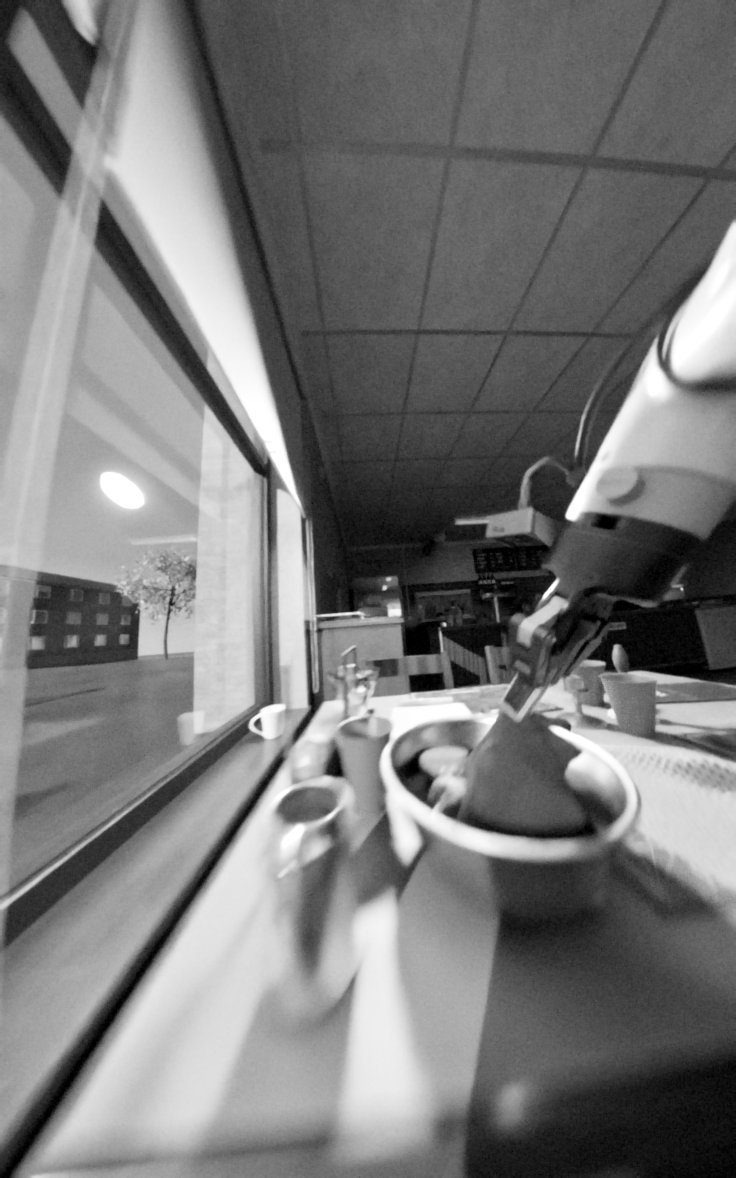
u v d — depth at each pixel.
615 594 0.147
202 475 2.907
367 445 2.404
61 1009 0.230
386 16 0.649
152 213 0.361
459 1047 0.125
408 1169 0.097
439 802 0.261
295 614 1.281
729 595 5.211
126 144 0.318
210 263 0.522
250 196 0.728
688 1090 0.106
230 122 0.609
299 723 1.013
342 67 0.713
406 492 3.334
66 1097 0.213
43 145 0.387
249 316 0.729
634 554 0.138
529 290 1.296
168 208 0.396
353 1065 0.122
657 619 3.067
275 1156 0.100
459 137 0.845
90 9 0.270
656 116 0.816
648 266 1.217
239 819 0.554
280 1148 0.101
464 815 0.209
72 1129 0.106
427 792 0.310
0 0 0.319
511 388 1.887
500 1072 0.116
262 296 0.866
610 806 0.214
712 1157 0.099
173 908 0.331
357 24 0.656
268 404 0.859
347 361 1.609
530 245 1.128
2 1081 0.188
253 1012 0.143
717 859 0.203
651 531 0.133
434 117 0.805
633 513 0.137
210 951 0.174
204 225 0.503
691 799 0.271
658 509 0.131
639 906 0.181
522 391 1.918
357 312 1.350
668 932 0.163
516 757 0.199
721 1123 0.101
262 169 0.873
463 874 0.177
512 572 5.524
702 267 0.116
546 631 0.149
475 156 0.884
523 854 0.147
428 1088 0.114
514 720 0.212
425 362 1.653
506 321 1.438
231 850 0.264
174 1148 0.102
